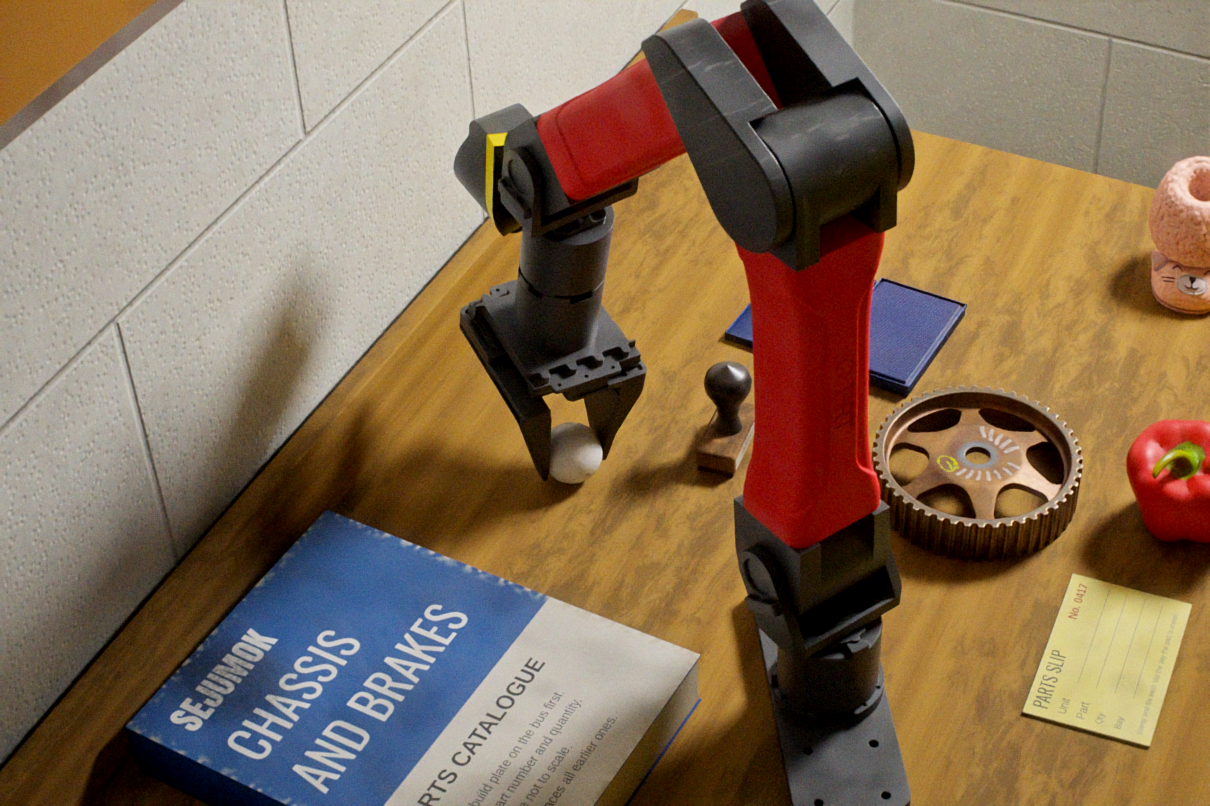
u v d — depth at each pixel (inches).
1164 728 48.03
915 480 53.52
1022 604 51.37
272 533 52.25
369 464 56.18
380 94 53.53
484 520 54.51
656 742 47.58
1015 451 53.91
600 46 65.43
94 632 47.95
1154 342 59.07
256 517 51.28
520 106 51.46
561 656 48.49
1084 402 57.17
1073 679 49.25
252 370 51.47
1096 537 53.07
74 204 42.87
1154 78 83.89
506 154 48.06
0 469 42.95
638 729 46.68
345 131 52.42
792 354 41.87
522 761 46.09
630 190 49.88
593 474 55.72
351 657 48.70
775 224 38.66
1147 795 46.52
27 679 45.86
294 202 51.10
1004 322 60.03
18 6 38.22
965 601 51.55
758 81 41.26
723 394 54.23
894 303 60.12
